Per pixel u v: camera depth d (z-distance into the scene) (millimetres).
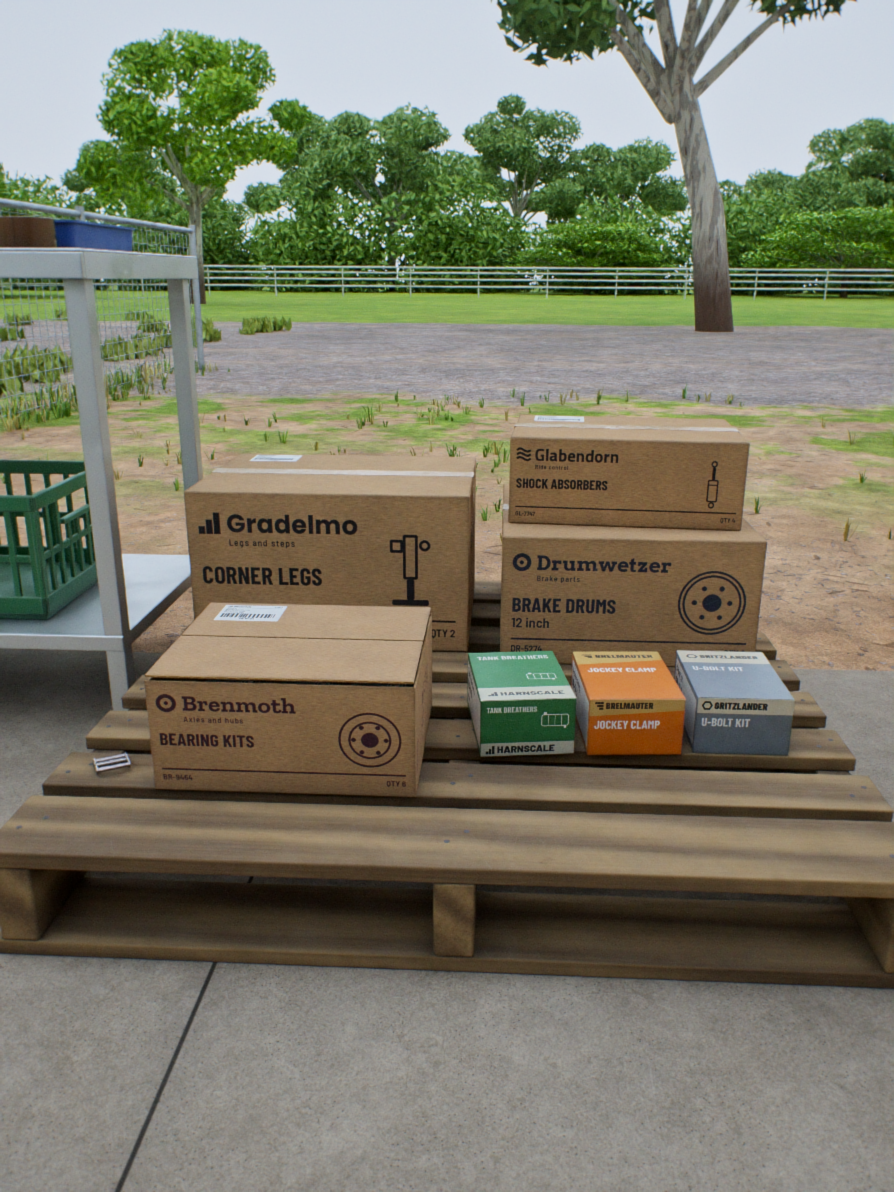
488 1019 1126
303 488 1780
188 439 2139
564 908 1290
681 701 1408
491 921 1263
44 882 1229
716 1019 1128
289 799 1328
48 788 1342
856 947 1218
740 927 1254
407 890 1326
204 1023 1117
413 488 1786
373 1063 1062
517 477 1757
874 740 1816
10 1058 1065
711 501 1729
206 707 1285
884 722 1890
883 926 1176
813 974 1176
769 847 1202
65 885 1289
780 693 1428
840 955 1204
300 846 1197
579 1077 1045
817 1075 1050
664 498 1737
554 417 1979
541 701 1404
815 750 1451
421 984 1181
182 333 2068
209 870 1173
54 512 1849
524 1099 1017
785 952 1208
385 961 1202
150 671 1285
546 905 1296
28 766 1699
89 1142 963
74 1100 1012
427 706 1490
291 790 1318
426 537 1756
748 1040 1098
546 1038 1098
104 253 1605
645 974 1189
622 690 1435
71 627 1793
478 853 1185
